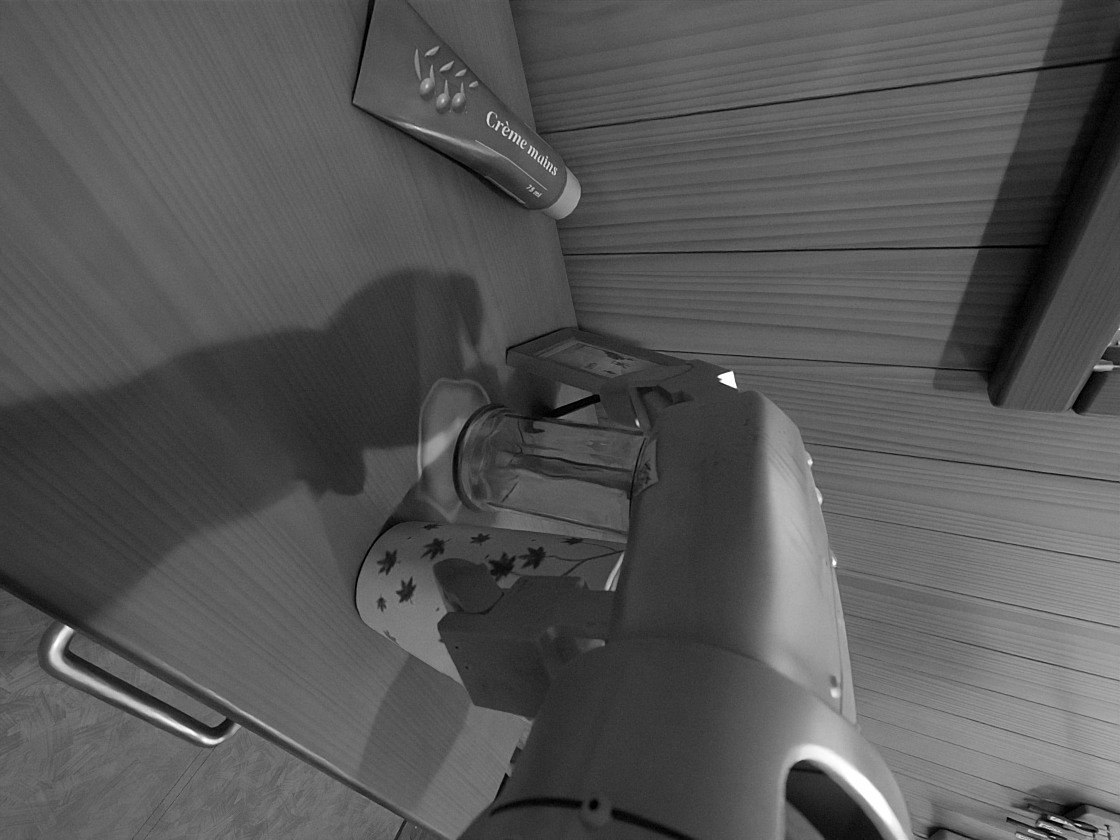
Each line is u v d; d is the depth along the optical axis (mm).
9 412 135
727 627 82
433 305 284
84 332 147
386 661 282
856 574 571
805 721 66
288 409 210
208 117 170
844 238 345
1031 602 499
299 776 1218
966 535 475
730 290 402
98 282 149
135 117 152
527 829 58
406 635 235
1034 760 685
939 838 959
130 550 164
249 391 194
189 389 175
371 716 276
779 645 80
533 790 63
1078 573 455
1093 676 535
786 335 409
